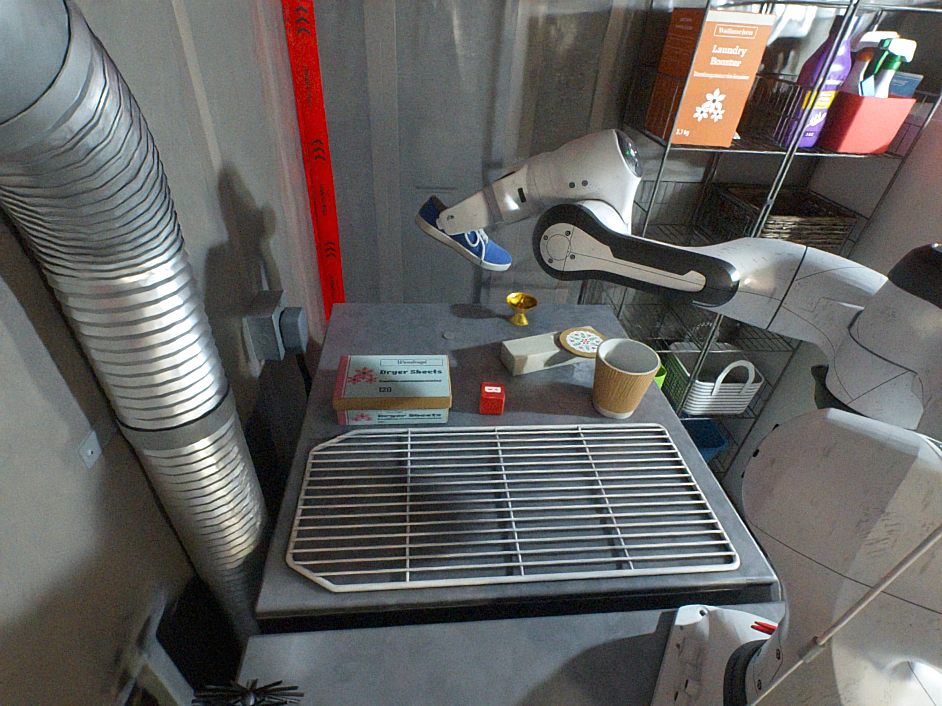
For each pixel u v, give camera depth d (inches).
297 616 22.25
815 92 45.64
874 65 44.99
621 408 32.13
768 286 22.57
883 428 10.88
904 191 49.17
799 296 22.10
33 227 12.72
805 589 11.25
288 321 35.92
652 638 21.59
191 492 20.60
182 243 16.60
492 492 27.45
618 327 42.36
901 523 9.54
